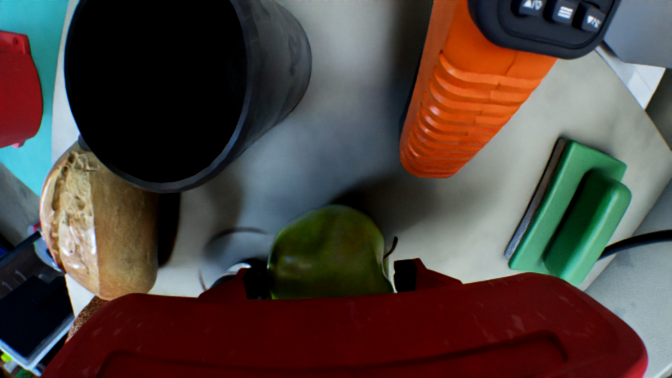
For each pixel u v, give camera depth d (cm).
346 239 13.5
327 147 17.7
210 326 8.7
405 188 18.4
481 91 8.2
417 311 9.2
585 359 5.2
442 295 10.0
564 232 16.0
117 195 13.6
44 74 25.8
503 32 5.2
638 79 18.5
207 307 9.8
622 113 14.8
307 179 18.6
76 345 6.6
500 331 7.5
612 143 15.8
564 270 15.2
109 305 9.2
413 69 15.4
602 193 13.2
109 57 8.9
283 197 19.3
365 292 12.9
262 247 21.2
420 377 6.6
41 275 102.8
